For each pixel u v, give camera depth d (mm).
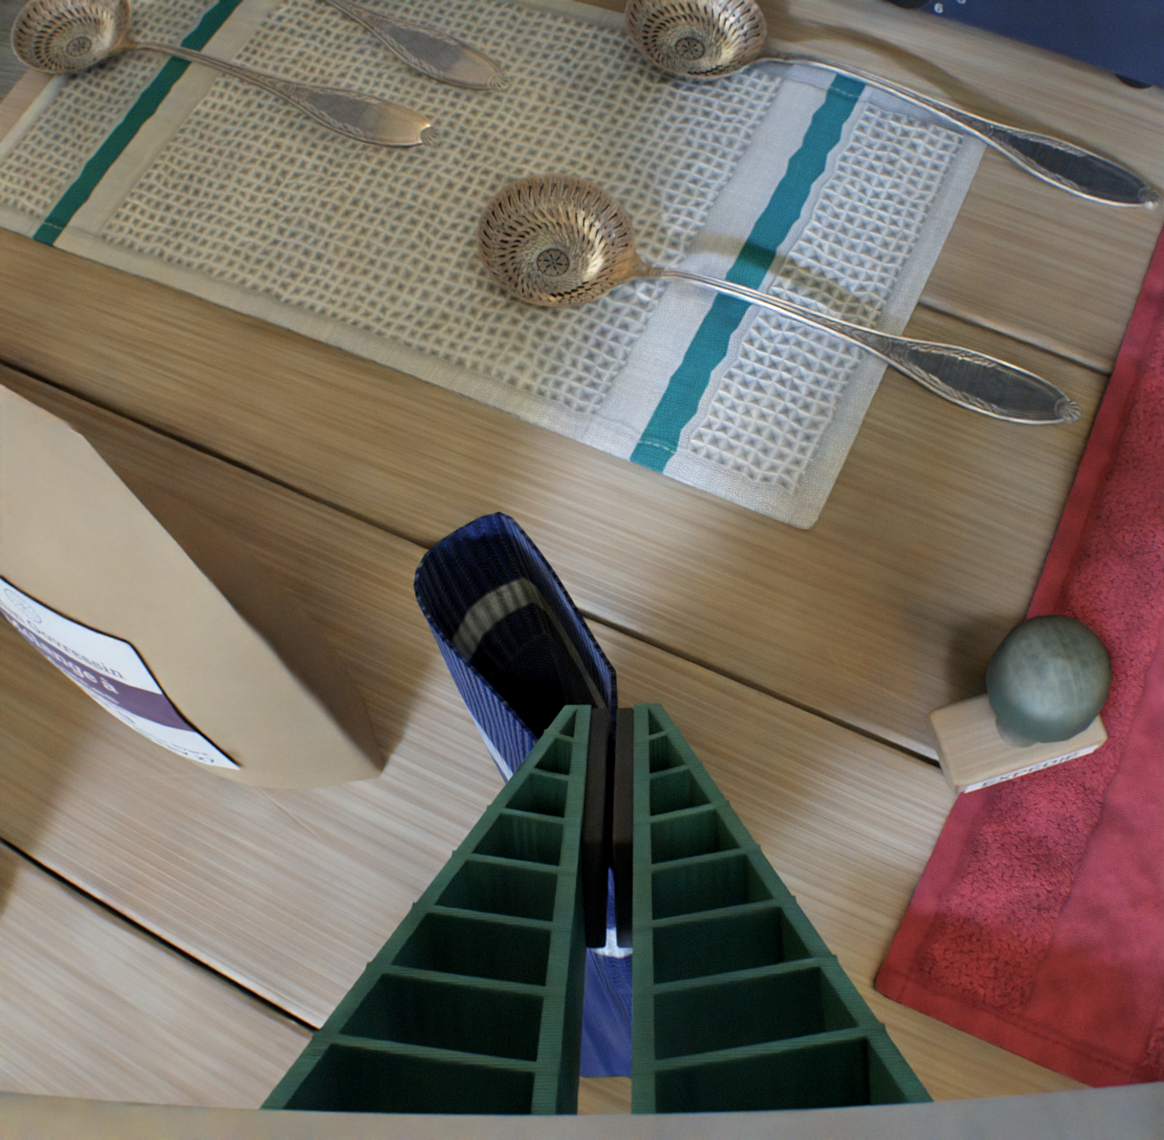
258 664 297
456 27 520
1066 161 461
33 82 544
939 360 432
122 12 535
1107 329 436
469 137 494
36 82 544
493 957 110
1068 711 317
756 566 416
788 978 100
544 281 460
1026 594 403
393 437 449
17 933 393
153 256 490
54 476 249
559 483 435
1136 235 450
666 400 439
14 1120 54
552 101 497
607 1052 340
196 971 384
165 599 272
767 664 403
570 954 105
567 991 100
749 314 449
